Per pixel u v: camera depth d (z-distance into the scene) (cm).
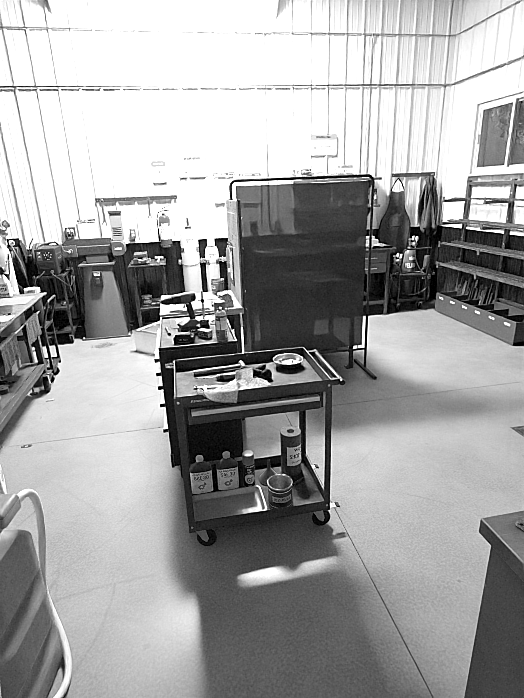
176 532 233.3
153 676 164.4
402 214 625.0
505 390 374.7
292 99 554.4
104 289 536.3
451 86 584.3
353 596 193.1
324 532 229.3
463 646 170.6
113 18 493.9
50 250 501.8
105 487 271.4
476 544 217.9
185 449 198.4
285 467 250.9
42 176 532.1
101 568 212.8
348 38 545.6
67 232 551.4
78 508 254.2
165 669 166.6
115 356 489.2
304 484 244.4
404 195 615.8
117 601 195.2
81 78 507.4
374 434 317.0
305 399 198.9
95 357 488.6
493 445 298.2
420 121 594.6
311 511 223.9
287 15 525.4
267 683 160.6
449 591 193.6
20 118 508.8
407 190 622.2
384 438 311.5
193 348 241.8
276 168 577.7
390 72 567.4
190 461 264.5
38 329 368.1
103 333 549.4
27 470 291.4
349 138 584.5
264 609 188.8
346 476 272.6
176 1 500.5
